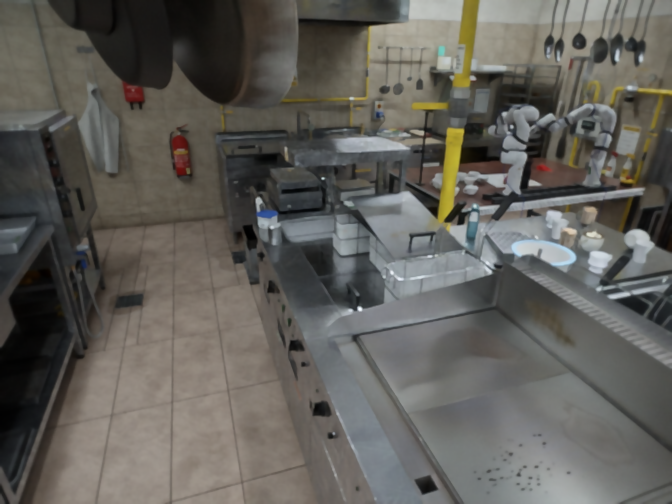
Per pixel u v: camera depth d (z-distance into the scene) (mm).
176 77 4416
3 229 2350
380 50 4963
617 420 1190
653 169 4108
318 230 2615
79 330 2784
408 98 5306
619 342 1212
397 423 1203
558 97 5295
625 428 1164
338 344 1525
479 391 1285
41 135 2293
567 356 1398
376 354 1436
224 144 4447
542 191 3439
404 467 1076
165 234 4662
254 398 2478
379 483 1002
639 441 1126
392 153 2212
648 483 1015
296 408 1930
